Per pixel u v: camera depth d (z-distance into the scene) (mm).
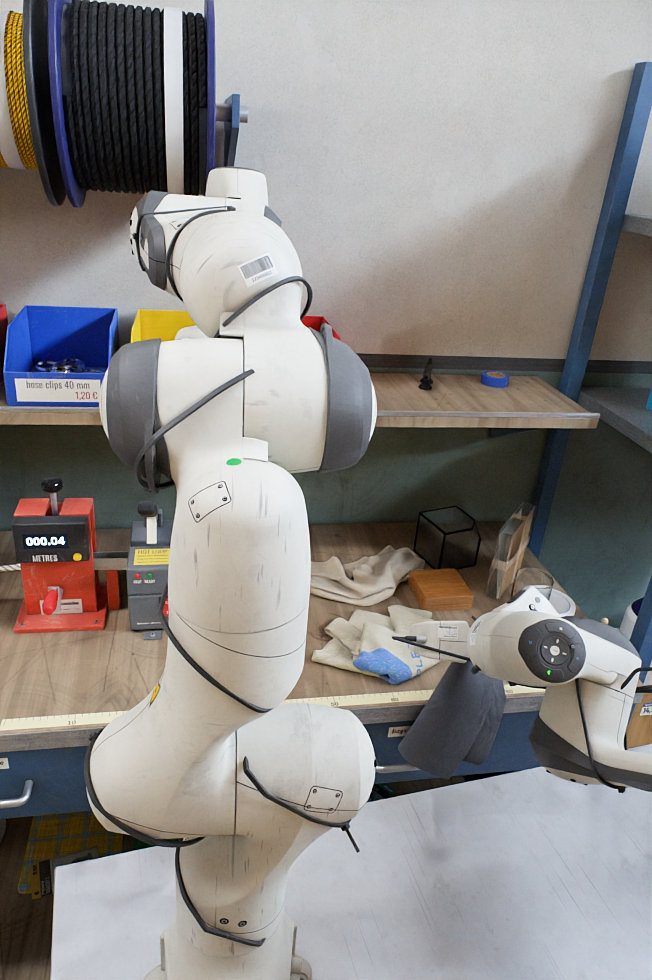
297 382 522
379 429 1562
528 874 926
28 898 1544
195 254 556
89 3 958
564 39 1274
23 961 1427
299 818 593
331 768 596
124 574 1392
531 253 1443
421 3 1209
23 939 1465
